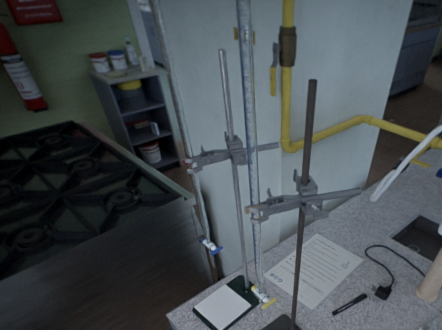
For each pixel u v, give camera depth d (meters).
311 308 0.904
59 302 1.122
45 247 1.086
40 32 2.233
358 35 0.882
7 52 2.077
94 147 1.560
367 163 1.362
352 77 0.966
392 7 0.917
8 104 2.326
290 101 0.797
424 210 1.256
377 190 0.873
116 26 2.511
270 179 1.038
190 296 1.669
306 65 0.810
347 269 1.015
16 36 2.163
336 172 1.220
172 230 1.330
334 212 1.233
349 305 0.899
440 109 4.510
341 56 0.881
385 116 4.290
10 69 2.140
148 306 1.473
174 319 0.872
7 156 1.543
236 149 0.571
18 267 1.018
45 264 1.013
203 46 0.934
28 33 2.195
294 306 0.729
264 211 0.442
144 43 2.697
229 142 0.576
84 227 1.165
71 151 1.560
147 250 1.289
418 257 1.061
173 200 1.270
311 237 1.125
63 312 1.156
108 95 2.477
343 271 1.008
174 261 1.439
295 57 0.722
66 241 1.109
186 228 1.383
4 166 1.474
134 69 2.535
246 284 0.911
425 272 1.012
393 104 4.630
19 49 2.208
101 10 2.395
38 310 1.081
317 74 0.855
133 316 1.435
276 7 0.684
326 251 1.073
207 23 0.870
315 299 0.927
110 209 1.195
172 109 4.366
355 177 1.356
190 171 0.544
